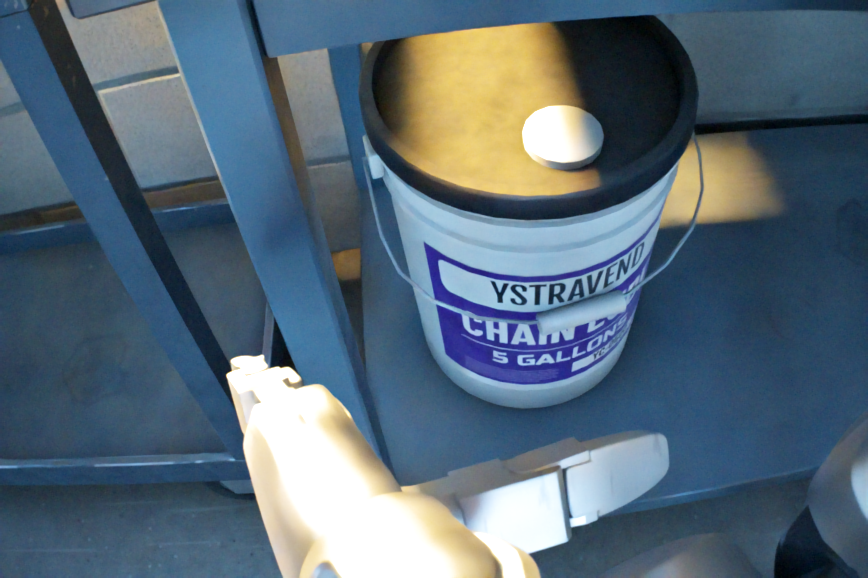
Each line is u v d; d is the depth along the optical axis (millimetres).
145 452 925
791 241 1000
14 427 959
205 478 902
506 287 697
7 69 428
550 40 714
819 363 889
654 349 924
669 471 832
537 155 616
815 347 902
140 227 568
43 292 1094
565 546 994
